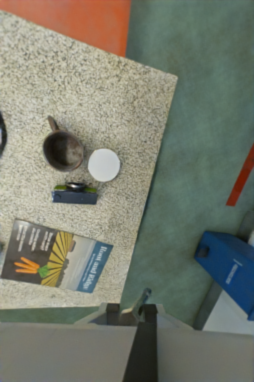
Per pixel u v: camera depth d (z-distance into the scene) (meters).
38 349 0.066
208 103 1.125
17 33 0.322
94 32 0.557
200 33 0.982
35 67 0.342
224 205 1.460
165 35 0.954
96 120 0.395
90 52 0.349
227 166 1.325
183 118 1.131
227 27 0.996
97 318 0.105
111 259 0.552
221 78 1.086
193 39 0.985
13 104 0.357
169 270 1.630
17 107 0.360
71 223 0.480
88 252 0.520
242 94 1.145
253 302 1.055
